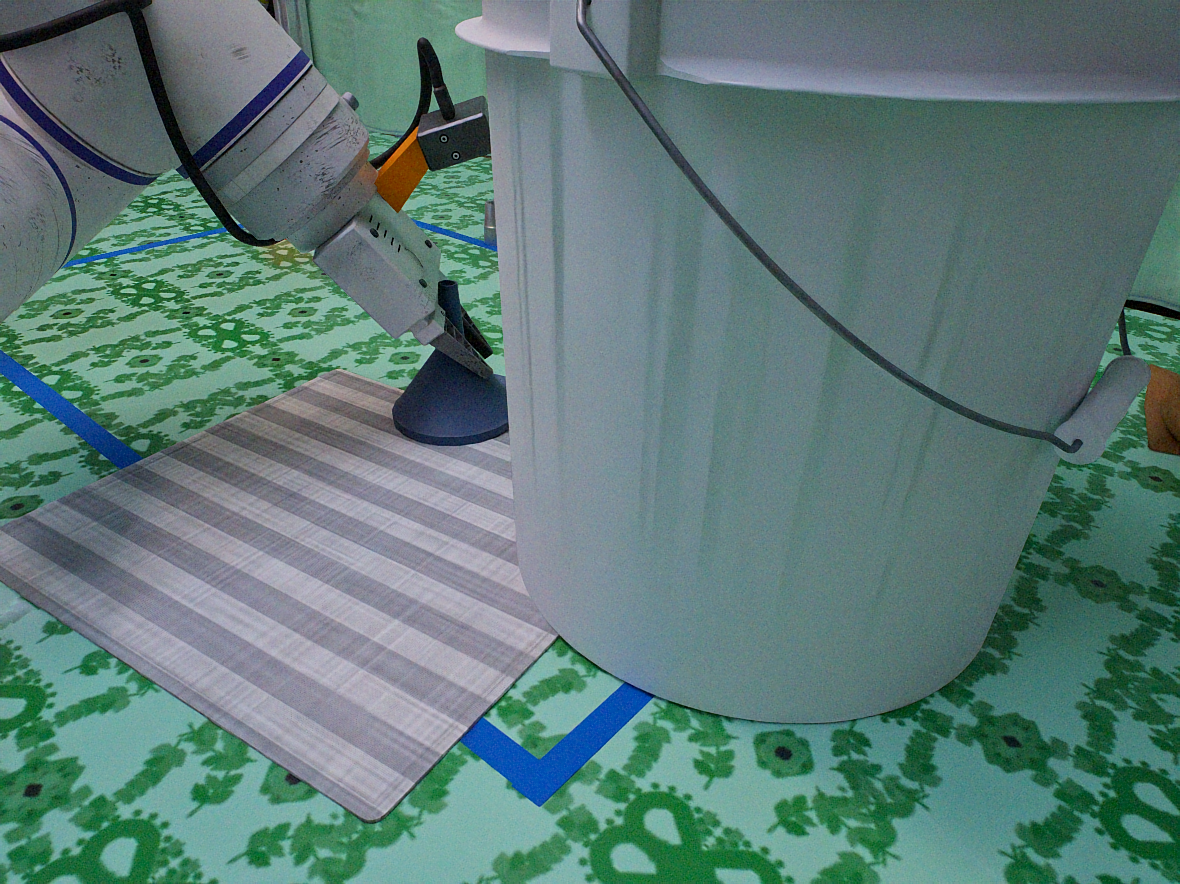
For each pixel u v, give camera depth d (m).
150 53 0.426
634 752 0.375
